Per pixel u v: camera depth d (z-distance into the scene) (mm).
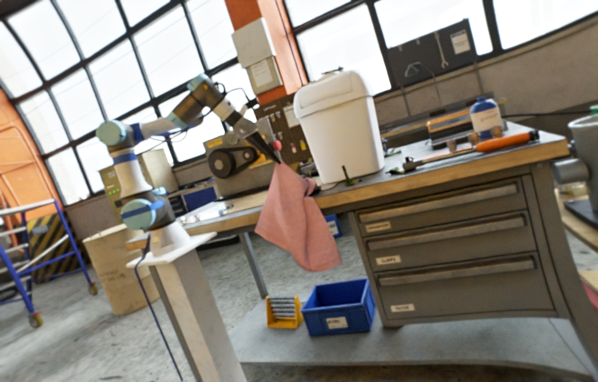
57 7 5562
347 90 1057
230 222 1162
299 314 1674
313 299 1654
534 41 3290
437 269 951
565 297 860
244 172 1860
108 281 3117
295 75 3937
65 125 6268
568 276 845
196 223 1292
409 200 946
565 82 3294
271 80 3576
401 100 3908
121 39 5224
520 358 1051
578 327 870
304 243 1015
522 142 812
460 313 968
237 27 3627
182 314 1108
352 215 1021
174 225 1091
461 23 3416
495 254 891
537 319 1185
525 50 3312
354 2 3821
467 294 946
